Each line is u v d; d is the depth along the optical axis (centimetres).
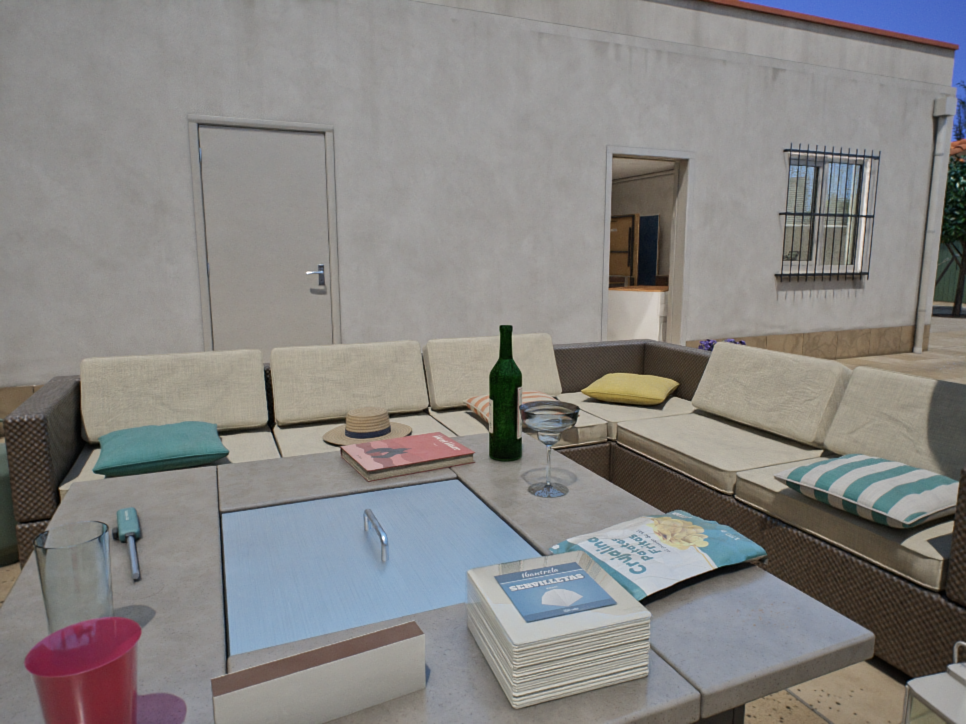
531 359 331.9
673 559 91.0
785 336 676.2
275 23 441.5
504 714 64.7
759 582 90.5
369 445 146.1
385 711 65.1
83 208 413.3
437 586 90.8
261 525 111.0
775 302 664.3
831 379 250.7
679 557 91.6
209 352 276.4
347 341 493.9
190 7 420.2
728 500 232.7
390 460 135.6
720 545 94.0
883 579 179.4
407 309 509.0
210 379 272.4
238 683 60.0
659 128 577.0
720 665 72.4
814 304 687.1
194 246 442.1
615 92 553.9
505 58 510.3
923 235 740.2
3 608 83.8
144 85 416.6
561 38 526.7
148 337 439.2
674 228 617.0
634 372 375.9
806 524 202.8
